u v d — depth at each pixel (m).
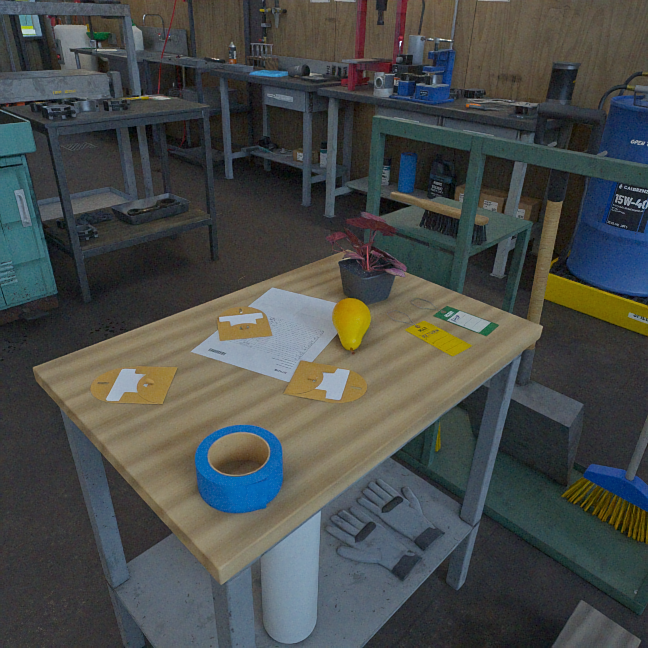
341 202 4.464
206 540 0.643
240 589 0.695
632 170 1.106
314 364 0.960
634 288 2.763
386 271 1.109
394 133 1.485
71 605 1.432
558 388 2.326
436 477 1.830
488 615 1.441
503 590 1.505
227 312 1.118
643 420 2.157
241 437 0.739
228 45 5.216
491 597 1.486
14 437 1.973
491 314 1.145
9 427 2.018
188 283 3.095
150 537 1.621
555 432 1.583
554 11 3.147
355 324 1.000
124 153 3.730
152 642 1.098
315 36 4.438
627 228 2.658
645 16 2.855
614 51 3.005
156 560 1.259
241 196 4.527
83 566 1.532
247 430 0.741
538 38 3.256
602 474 1.626
